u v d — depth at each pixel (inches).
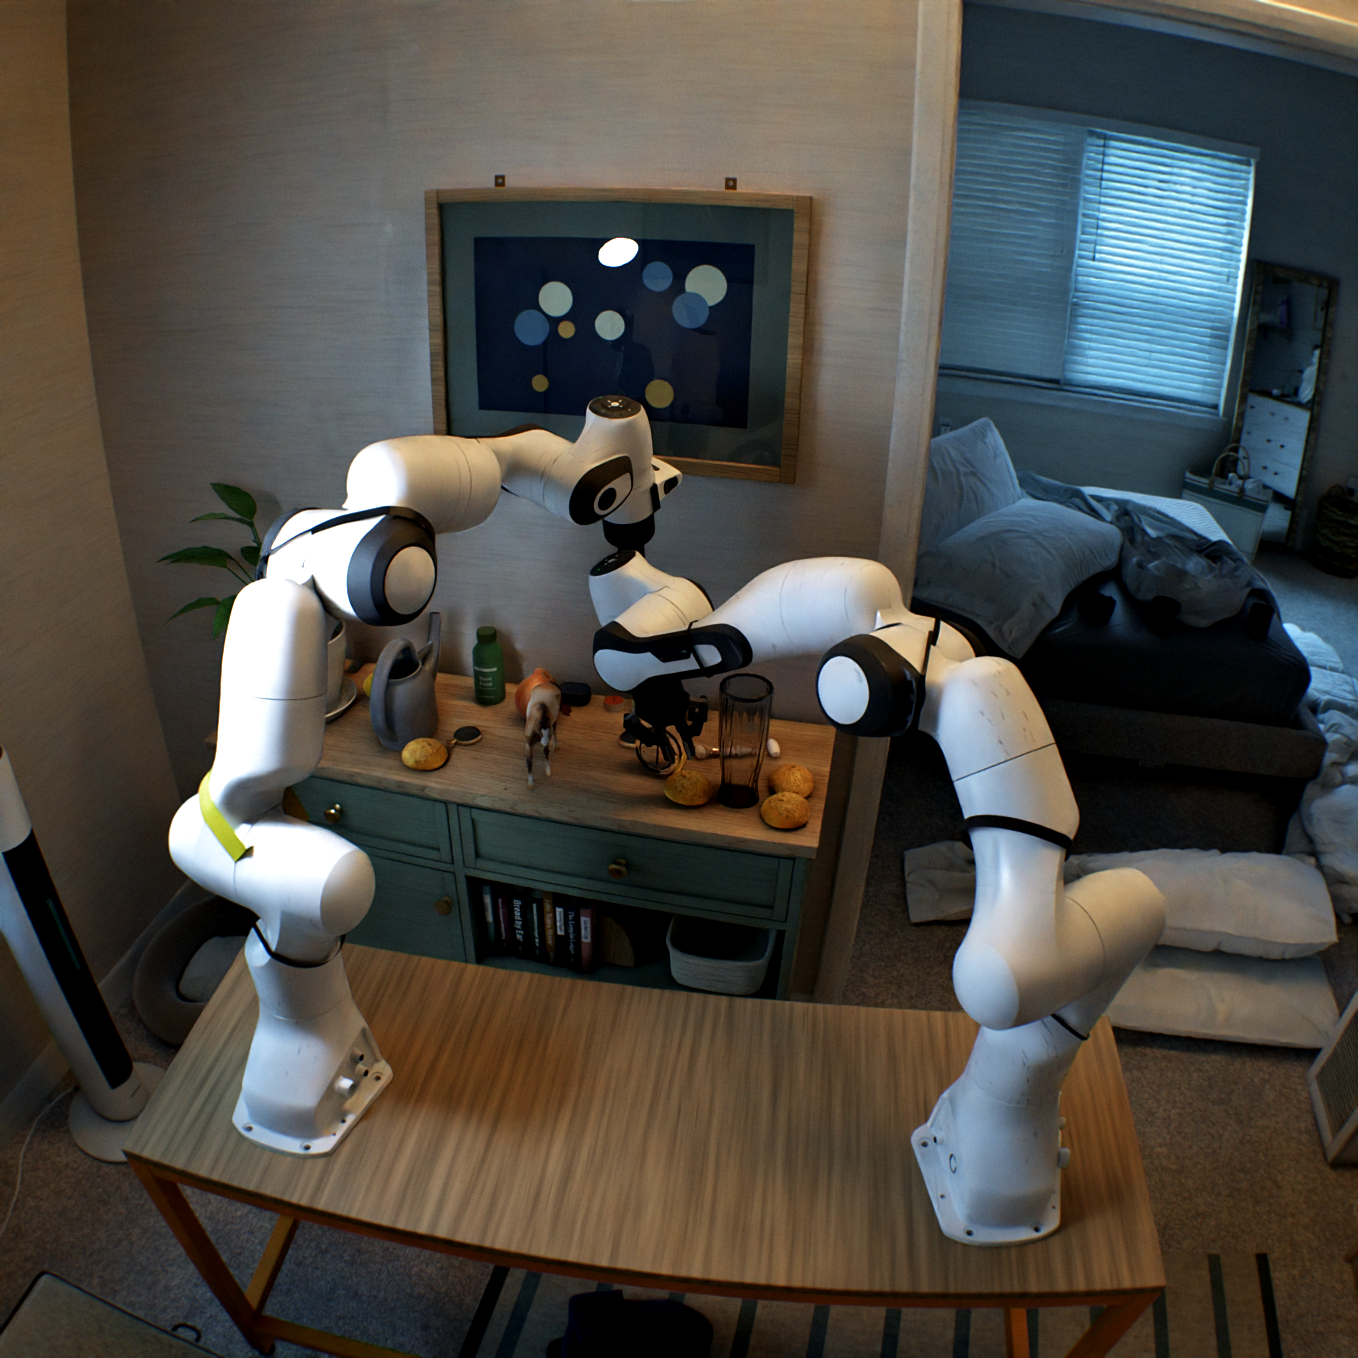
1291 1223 61.38
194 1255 44.36
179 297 67.83
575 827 63.15
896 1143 42.42
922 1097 44.78
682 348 61.26
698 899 63.57
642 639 49.09
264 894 37.50
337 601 38.41
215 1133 41.32
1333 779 106.12
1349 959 87.22
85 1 57.94
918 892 99.40
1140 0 44.83
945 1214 38.37
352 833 68.36
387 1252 63.61
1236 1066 76.99
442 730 69.35
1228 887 80.31
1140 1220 37.17
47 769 73.04
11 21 53.73
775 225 56.45
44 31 57.15
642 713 59.27
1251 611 113.50
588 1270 37.33
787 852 59.45
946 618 117.12
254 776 37.15
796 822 59.88
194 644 82.56
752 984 69.06
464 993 50.86
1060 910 34.17
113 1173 66.32
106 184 64.71
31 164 60.27
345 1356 48.13
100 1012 65.40
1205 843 106.33
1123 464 196.96
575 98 55.83
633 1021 49.53
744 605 45.43
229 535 76.42
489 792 63.14
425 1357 56.17
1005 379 196.45
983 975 33.60
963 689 37.23
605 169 57.58
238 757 37.06
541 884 66.14
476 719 70.71
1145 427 192.19
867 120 52.75
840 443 62.25
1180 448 192.03
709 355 61.07
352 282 64.52
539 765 65.92
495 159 58.65
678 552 68.26
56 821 74.44
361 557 37.31
